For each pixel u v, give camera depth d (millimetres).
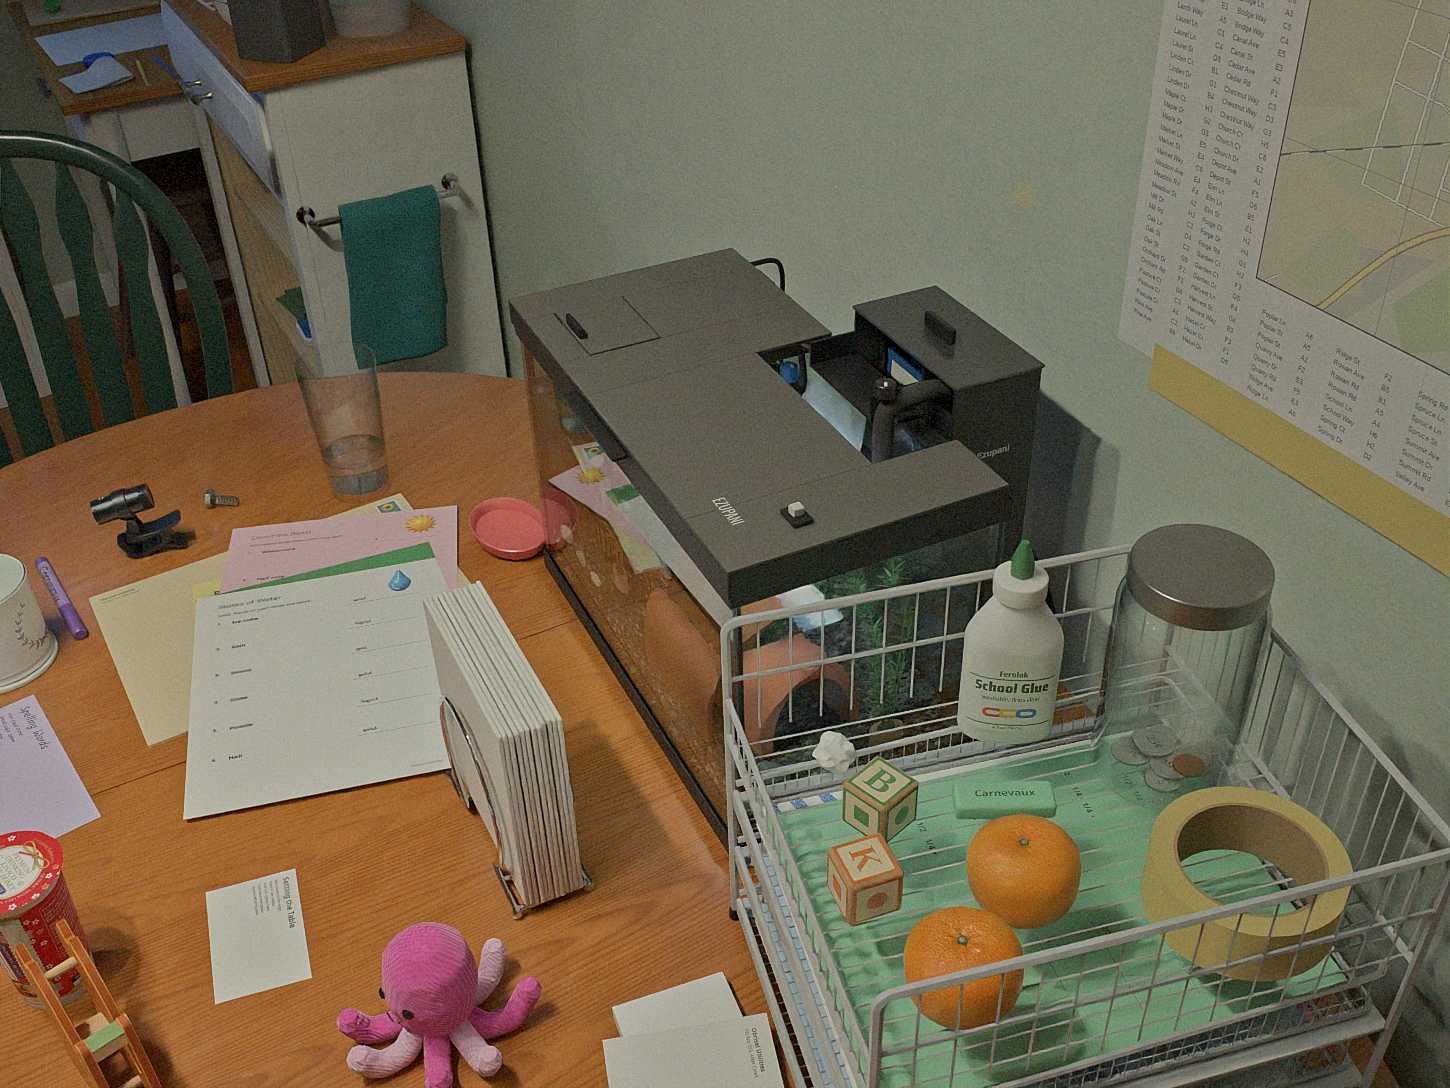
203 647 1240
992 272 1150
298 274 2128
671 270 1207
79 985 950
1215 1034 818
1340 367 870
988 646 837
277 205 2567
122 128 2586
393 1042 922
